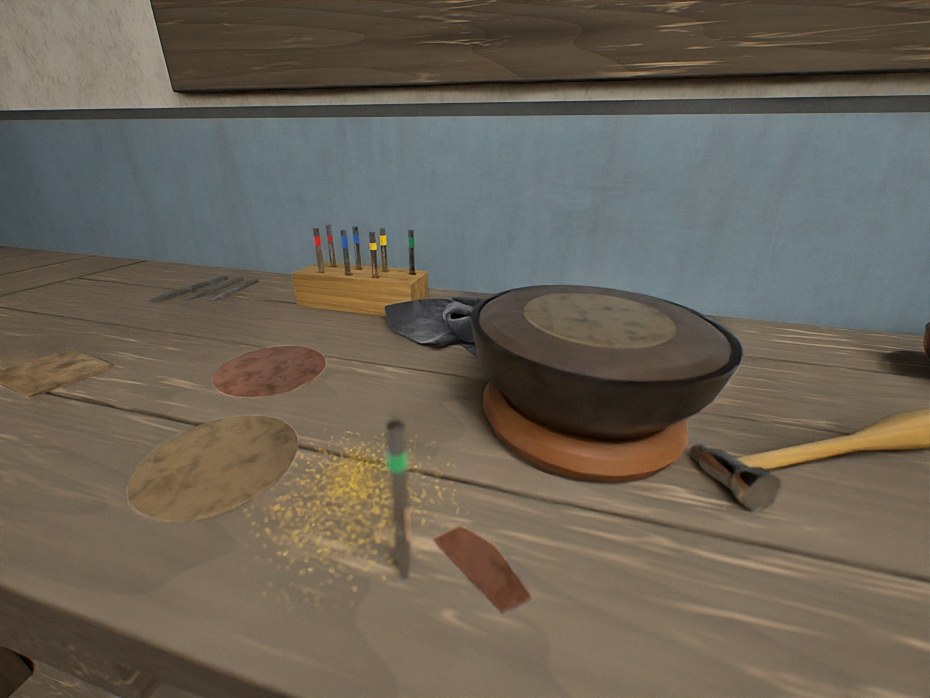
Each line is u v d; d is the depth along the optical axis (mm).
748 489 269
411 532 261
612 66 522
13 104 828
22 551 244
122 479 299
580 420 268
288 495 287
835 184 529
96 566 236
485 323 320
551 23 520
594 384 243
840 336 562
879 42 450
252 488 291
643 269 637
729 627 210
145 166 805
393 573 235
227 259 849
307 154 705
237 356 481
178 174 793
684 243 606
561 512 277
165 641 201
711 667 194
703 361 260
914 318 569
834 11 449
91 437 342
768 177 545
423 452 330
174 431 351
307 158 708
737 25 475
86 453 324
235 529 261
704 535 262
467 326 493
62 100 792
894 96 480
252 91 684
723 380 259
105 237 916
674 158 564
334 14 583
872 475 313
